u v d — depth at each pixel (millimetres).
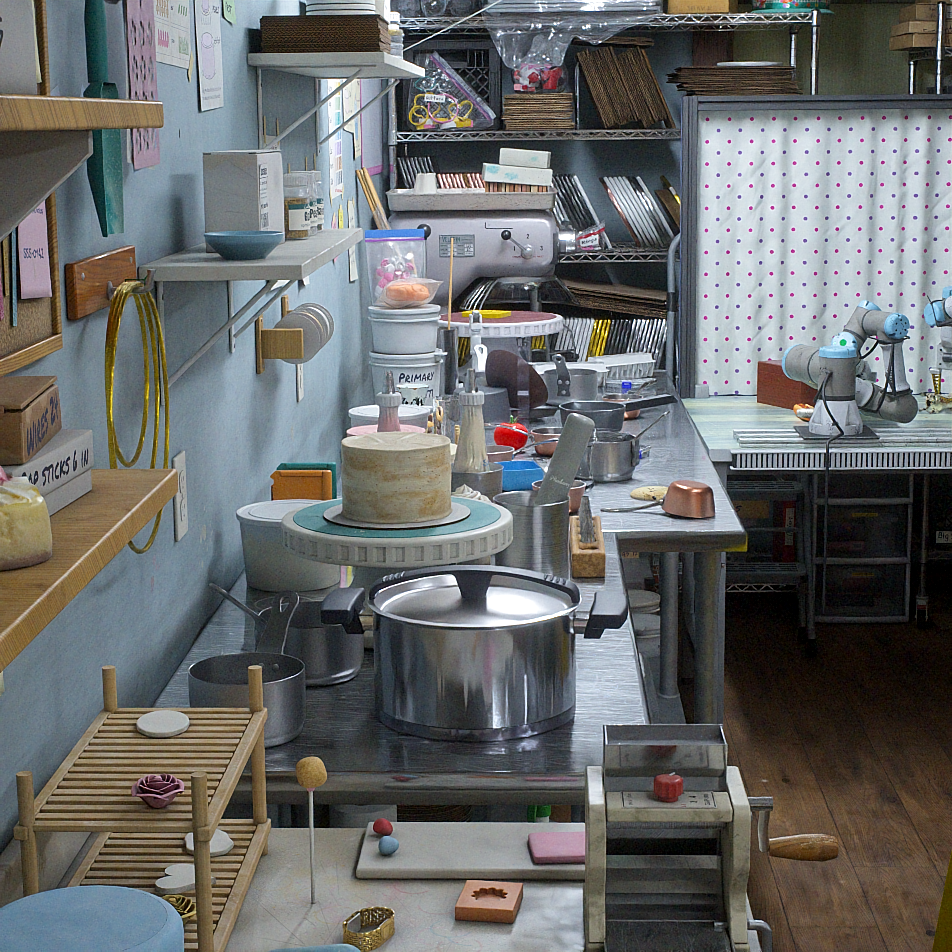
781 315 5375
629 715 2250
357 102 5122
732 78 5757
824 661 5730
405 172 5850
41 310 1860
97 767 1758
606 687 2362
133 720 1896
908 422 4712
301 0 3952
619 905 1762
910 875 4104
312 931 1765
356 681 2399
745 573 5716
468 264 5444
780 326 5378
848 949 3742
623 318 5972
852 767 4793
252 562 2871
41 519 1152
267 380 3450
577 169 6346
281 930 1768
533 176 5444
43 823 1618
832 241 5342
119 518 1283
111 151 2040
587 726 2211
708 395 5362
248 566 2884
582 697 2322
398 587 2323
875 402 4755
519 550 2750
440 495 2572
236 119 3110
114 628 2215
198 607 2754
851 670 5634
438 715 2161
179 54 2616
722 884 1775
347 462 2567
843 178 5307
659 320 5899
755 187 5301
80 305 2009
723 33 6228
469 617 2181
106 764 1770
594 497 3550
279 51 3234
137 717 1906
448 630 2138
